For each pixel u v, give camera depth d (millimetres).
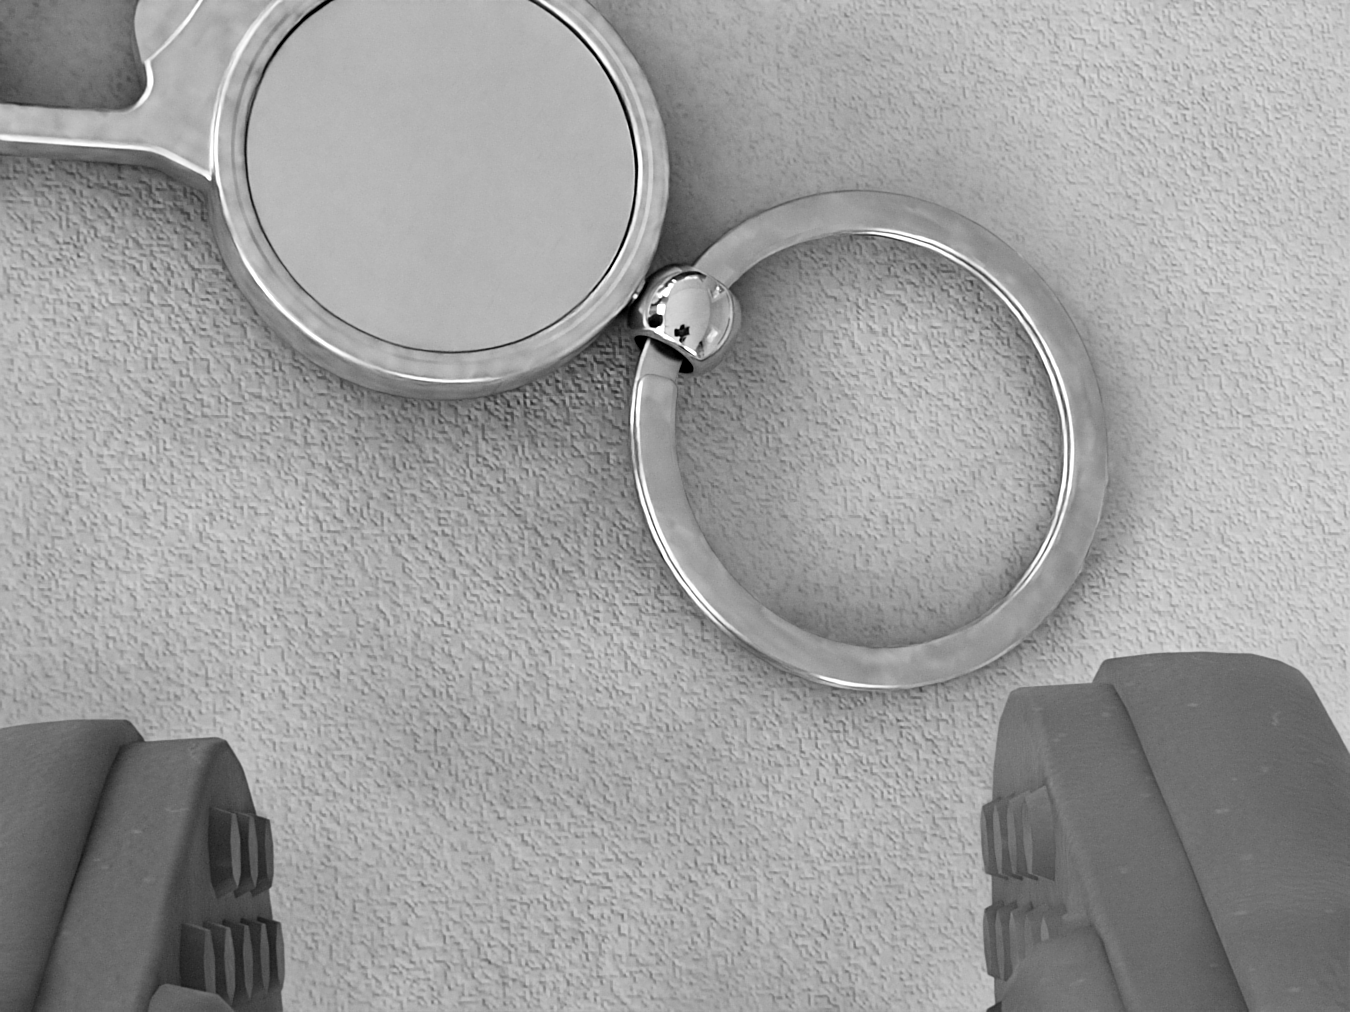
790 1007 211
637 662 212
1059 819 102
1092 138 227
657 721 212
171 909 99
